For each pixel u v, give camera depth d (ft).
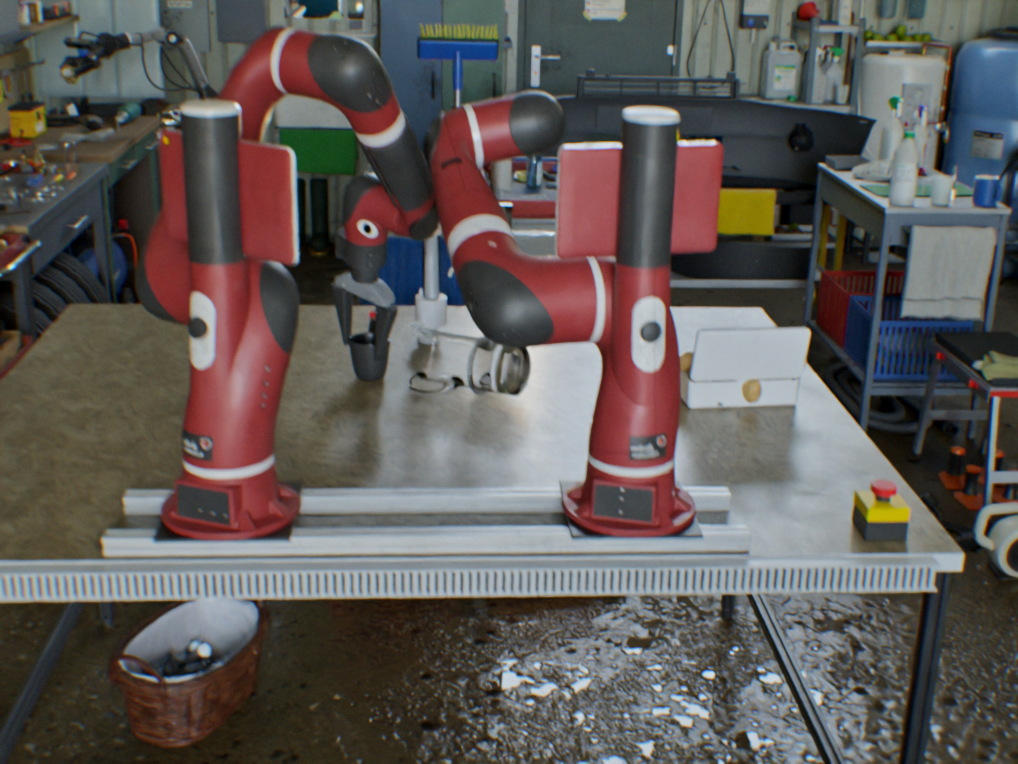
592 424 6.428
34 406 8.028
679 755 9.431
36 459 7.269
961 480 14.193
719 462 7.494
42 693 9.941
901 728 9.817
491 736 9.583
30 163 14.427
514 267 6.217
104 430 7.695
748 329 8.086
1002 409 16.367
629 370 6.217
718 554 6.408
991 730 9.828
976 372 13.163
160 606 11.217
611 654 10.689
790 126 18.183
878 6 22.931
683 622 11.210
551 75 22.919
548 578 6.260
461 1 20.864
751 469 7.411
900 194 14.356
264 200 5.849
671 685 10.279
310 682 10.186
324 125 21.634
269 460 6.318
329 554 6.291
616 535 6.307
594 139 23.353
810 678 10.432
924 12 23.048
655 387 6.235
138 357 8.945
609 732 9.683
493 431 7.847
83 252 16.913
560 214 6.056
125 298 18.288
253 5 21.764
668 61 22.990
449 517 6.717
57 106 19.495
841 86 23.354
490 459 7.444
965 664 10.692
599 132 18.243
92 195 14.891
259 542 6.240
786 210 23.619
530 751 9.420
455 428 7.876
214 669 10.241
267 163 5.783
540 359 9.139
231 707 9.717
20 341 12.282
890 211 14.305
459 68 13.320
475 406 8.235
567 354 9.259
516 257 6.285
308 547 6.272
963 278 14.394
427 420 7.987
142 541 6.194
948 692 10.295
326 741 9.465
